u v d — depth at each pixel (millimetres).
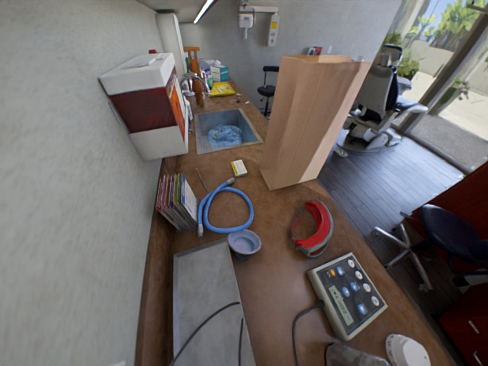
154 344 213
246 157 628
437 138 2435
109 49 253
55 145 134
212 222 425
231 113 980
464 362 654
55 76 139
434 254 1115
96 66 212
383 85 1453
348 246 374
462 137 2510
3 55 85
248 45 2061
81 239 147
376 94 1556
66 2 154
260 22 1902
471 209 886
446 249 725
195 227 414
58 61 144
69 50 160
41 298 97
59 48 145
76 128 163
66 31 156
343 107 352
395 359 219
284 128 382
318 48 2259
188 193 378
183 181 358
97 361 128
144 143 304
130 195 260
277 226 416
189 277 328
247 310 290
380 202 1495
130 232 240
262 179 540
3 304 70
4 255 79
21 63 102
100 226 178
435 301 898
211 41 1908
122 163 252
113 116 244
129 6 365
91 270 151
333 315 255
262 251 370
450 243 720
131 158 285
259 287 318
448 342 740
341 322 244
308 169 485
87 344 124
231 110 966
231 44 1997
